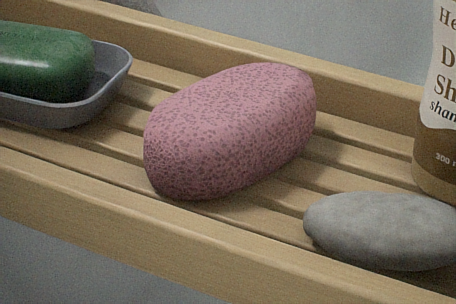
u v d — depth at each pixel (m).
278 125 0.613
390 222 0.541
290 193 0.616
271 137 0.609
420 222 0.541
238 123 0.597
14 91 0.664
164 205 0.555
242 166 0.597
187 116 0.598
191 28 0.740
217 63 0.729
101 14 0.756
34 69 0.656
